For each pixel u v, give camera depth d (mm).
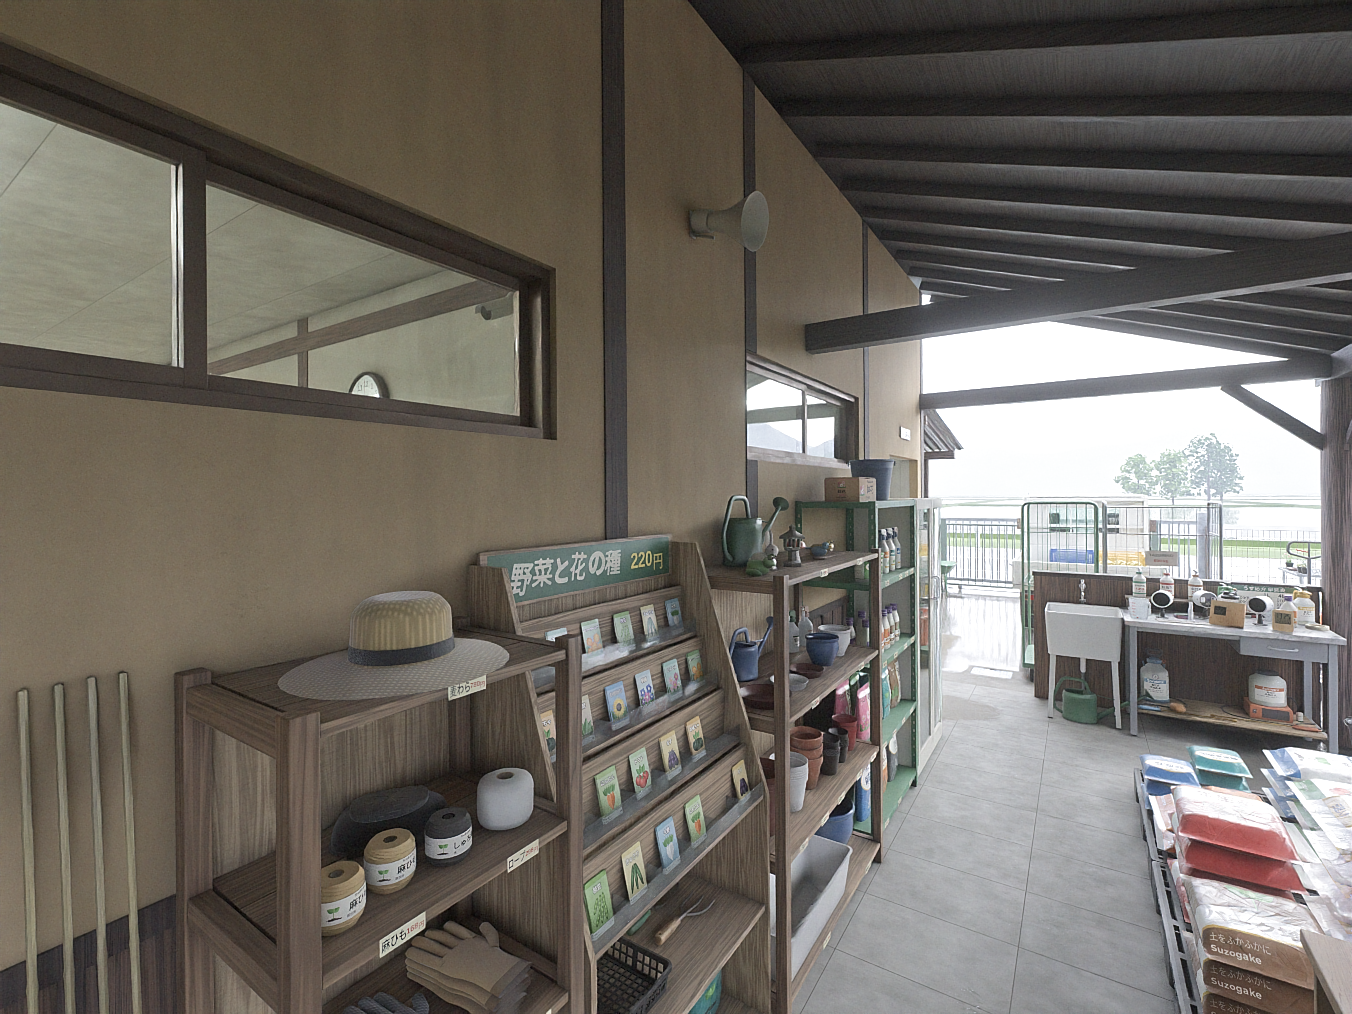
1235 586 4565
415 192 1392
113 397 955
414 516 1385
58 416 903
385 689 964
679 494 2301
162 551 1004
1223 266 2405
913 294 5588
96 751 919
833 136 3329
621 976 1703
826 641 2630
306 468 1192
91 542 932
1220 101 2169
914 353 5605
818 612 3492
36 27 887
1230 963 1788
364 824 1124
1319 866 2341
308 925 810
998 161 2962
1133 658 4435
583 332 1861
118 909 955
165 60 1012
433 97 1433
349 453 1262
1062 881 2790
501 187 1600
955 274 5161
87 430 929
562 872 1237
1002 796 3574
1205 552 9405
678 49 2316
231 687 995
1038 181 3183
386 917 947
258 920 942
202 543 1050
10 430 862
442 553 1445
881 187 3717
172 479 1016
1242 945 1816
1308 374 4310
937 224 3974
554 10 1767
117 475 958
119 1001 956
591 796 1517
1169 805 2853
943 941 2423
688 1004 1609
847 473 3966
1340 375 4109
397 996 1216
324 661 1115
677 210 2303
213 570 1063
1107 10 1942
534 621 1589
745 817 2037
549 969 1282
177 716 1004
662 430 2210
